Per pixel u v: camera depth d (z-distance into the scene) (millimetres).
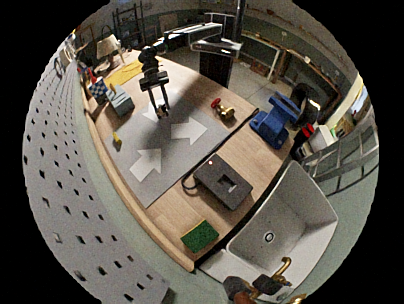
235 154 497
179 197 430
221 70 1125
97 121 563
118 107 515
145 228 320
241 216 405
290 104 460
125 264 105
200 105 593
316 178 732
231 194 396
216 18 631
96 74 827
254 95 1902
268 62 2317
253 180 457
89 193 164
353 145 544
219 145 503
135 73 730
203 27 529
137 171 457
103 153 434
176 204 420
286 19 985
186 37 477
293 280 299
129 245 158
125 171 457
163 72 435
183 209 414
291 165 540
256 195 434
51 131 108
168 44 435
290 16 826
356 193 311
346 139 554
